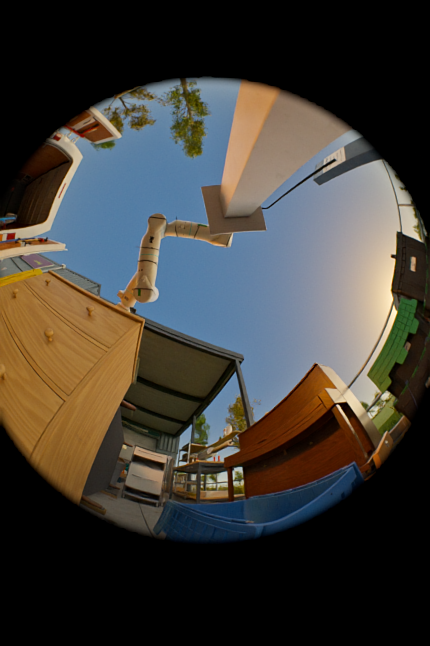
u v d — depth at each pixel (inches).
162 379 161.42
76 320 14.39
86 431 7.56
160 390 159.48
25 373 3.98
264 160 4.65
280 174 5.98
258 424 49.58
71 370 8.55
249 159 4.76
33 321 8.49
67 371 8.12
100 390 11.56
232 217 18.26
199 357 148.39
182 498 41.92
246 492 21.48
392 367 9.17
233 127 3.38
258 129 2.12
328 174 23.72
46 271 104.78
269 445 28.14
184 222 28.28
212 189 16.68
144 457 38.77
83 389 7.95
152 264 25.90
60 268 133.30
